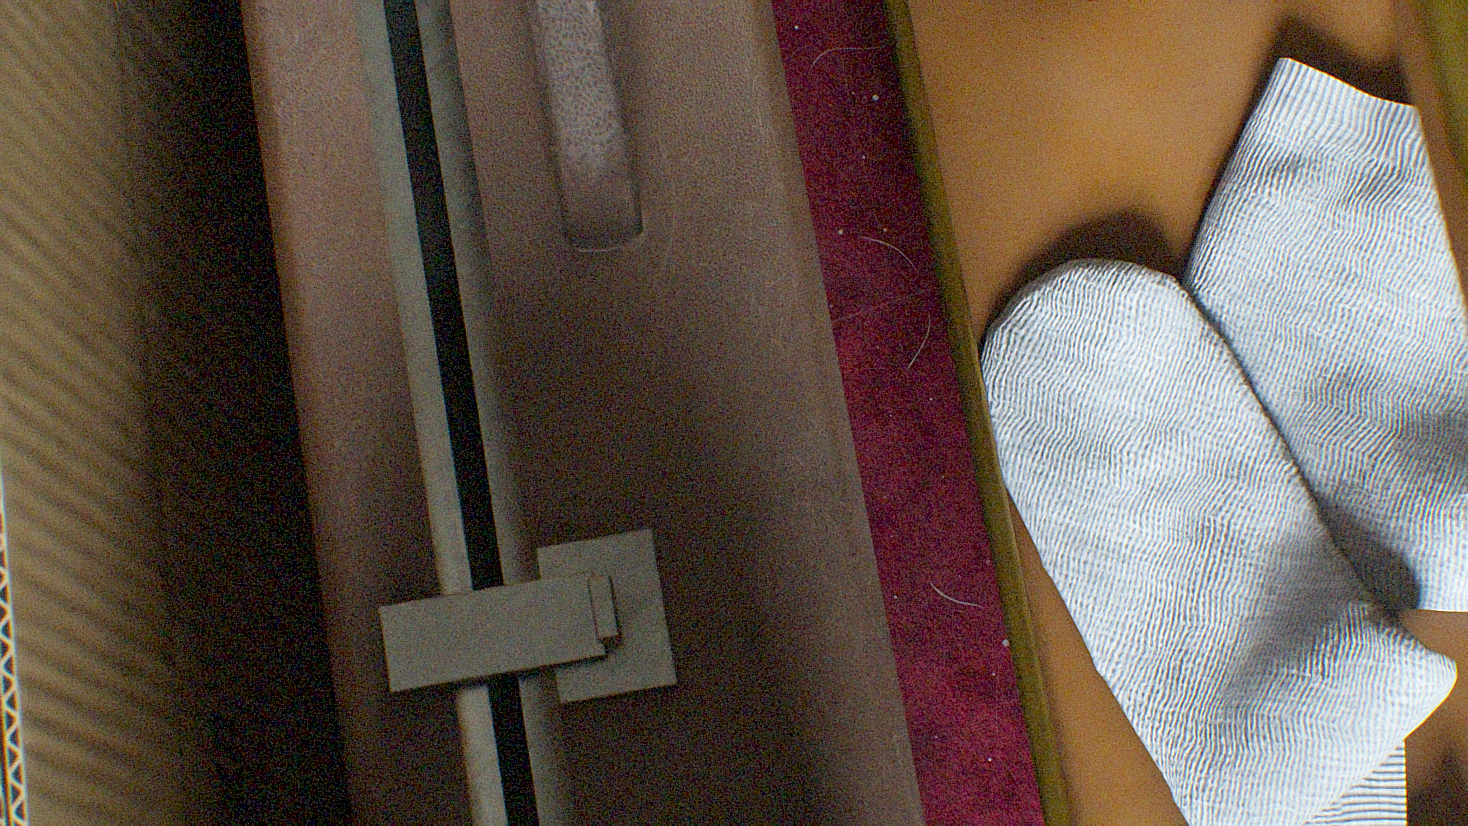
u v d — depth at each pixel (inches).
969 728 41.08
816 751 27.22
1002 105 34.93
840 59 43.79
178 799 27.17
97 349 26.99
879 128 43.50
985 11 35.26
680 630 27.53
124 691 26.07
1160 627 32.84
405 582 27.63
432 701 27.33
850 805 27.09
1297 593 32.31
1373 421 33.36
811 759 27.20
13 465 24.10
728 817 27.04
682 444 28.03
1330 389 33.59
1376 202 34.12
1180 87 35.03
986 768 40.93
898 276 42.88
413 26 32.59
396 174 28.69
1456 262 14.26
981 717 41.12
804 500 27.89
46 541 24.62
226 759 29.07
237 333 32.30
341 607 27.69
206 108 32.70
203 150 32.17
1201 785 31.90
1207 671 32.40
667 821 27.02
